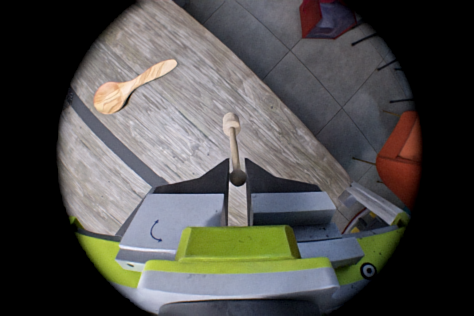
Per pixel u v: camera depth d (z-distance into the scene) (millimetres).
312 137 357
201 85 332
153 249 52
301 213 67
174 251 52
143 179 374
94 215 398
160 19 300
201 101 338
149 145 357
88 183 377
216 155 364
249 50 1109
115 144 355
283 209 67
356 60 1119
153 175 372
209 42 313
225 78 329
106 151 359
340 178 378
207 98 337
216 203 70
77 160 363
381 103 1188
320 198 72
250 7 1041
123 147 357
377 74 1138
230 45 1100
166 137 354
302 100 1186
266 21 1064
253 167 112
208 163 367
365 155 1281
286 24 1068
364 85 1159
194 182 89
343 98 1182
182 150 360
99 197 385
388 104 1189
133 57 316
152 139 354
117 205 390
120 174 372
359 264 54
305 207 68
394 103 1186
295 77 1150
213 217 64
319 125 1226
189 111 343
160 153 361
